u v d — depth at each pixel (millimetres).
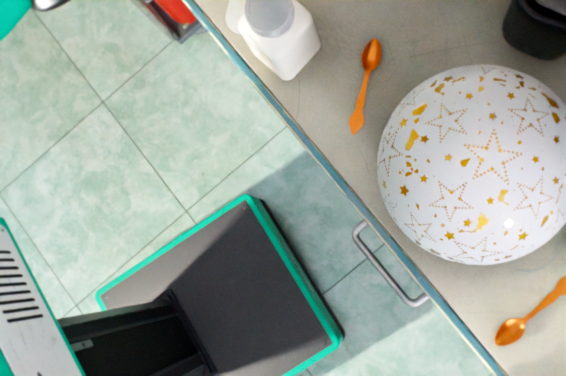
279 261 1366
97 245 1704
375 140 740
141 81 1736
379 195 732
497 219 546
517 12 641
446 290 707
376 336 1549
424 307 1537
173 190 1684
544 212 549
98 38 1774
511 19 667
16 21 480
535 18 626
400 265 1558
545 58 704
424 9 748
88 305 1690
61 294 1707
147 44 1745
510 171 532
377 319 1553
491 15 733
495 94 552
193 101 1702
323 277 1588
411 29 748
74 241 1717
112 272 1688
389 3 756
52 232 1732
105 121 1741
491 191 536
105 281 1689
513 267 698
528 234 560
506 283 697
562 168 545
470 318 700
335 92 755
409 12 750
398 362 1533
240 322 1366
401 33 749
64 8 1803
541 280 691
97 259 1700
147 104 1725
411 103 596
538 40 664
